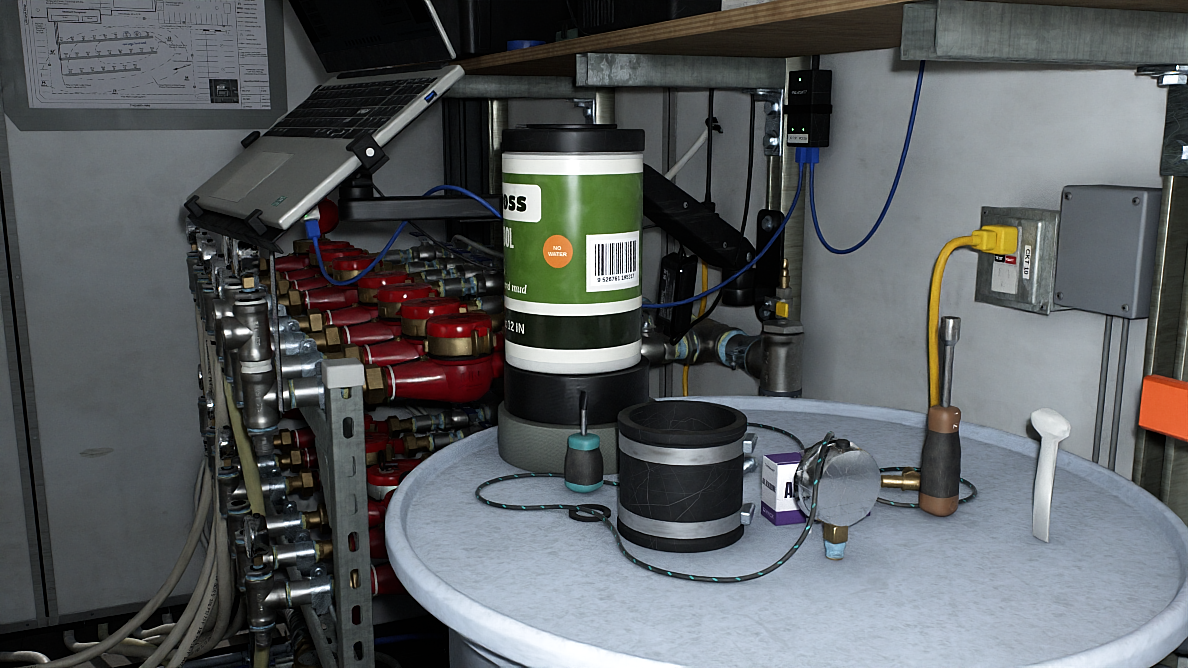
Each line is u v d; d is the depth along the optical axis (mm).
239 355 1403
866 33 1090
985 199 1226
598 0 1425
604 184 998
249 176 1171
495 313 2042
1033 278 1091
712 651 687
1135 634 681
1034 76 1146
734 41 1196
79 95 2585
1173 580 794
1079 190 1037
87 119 2601
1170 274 991
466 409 2574
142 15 2608
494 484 1006
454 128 2888
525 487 997
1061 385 1145
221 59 2697
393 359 1625
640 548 854
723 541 853
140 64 2626
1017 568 816
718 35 1114
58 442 2709
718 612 742
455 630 736
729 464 846
